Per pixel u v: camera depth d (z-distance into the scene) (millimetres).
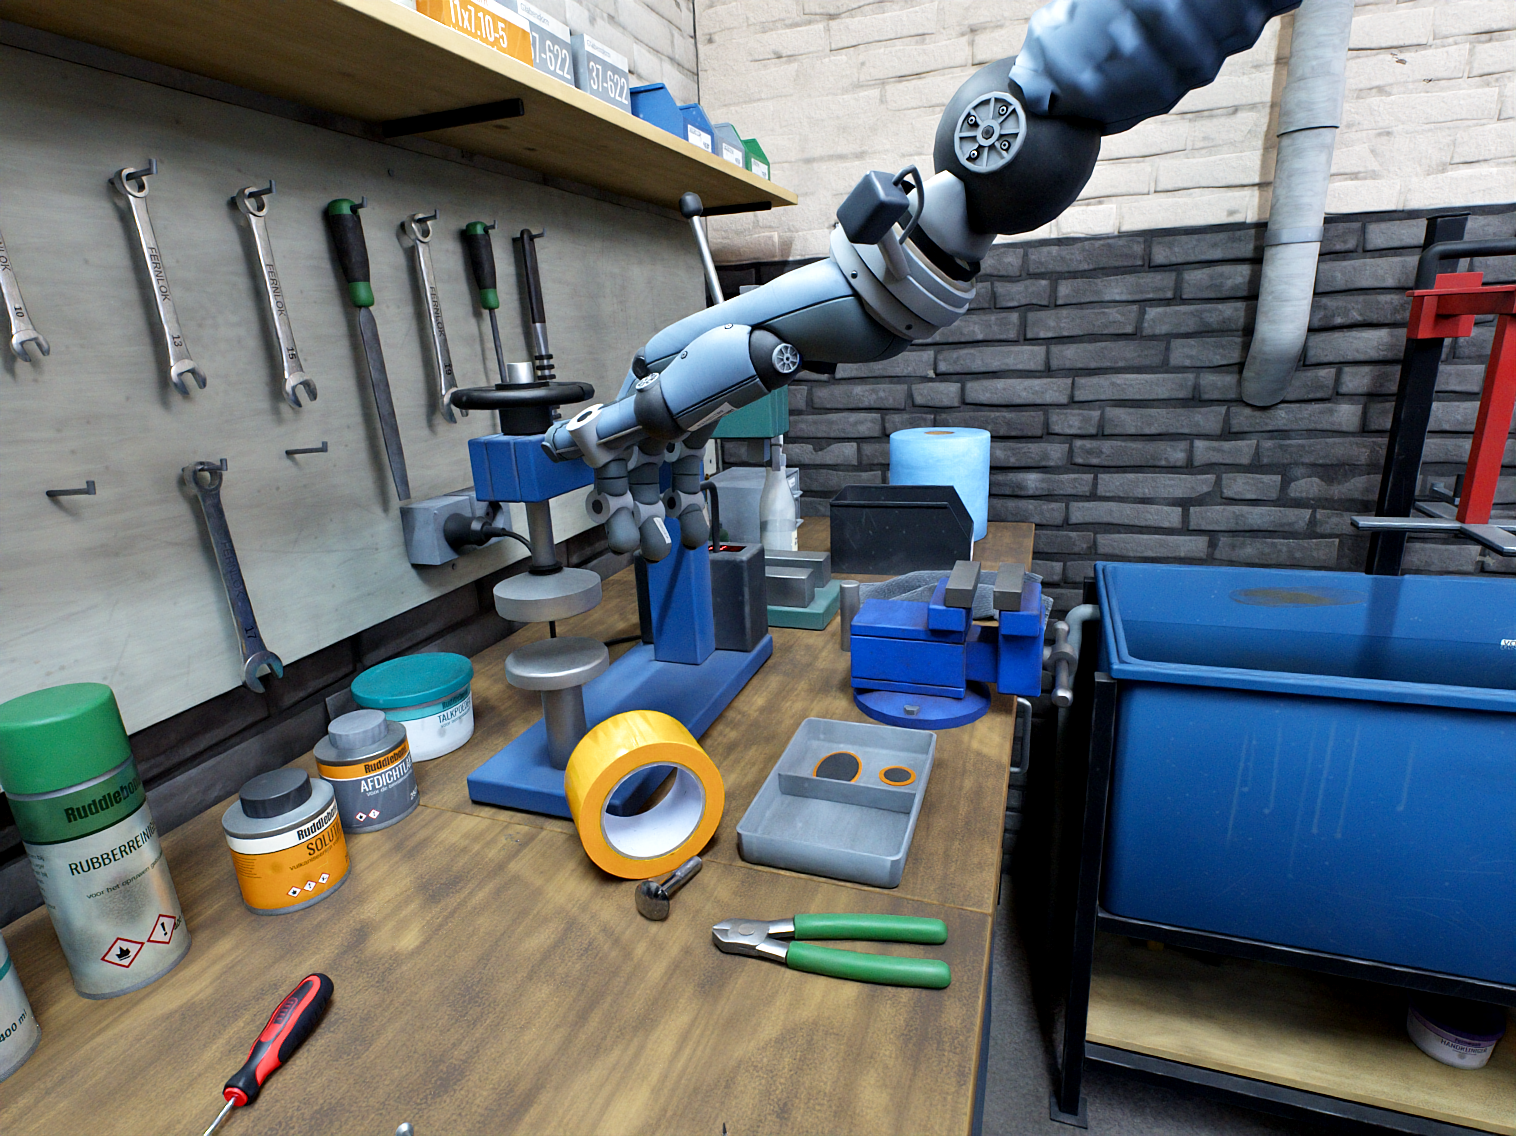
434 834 684
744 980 513
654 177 1255
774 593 1120
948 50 1501
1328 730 1044
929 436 1493
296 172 784
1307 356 1450
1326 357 1440
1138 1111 1356
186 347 663
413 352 941
